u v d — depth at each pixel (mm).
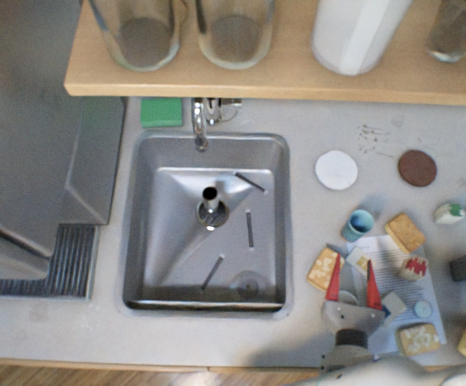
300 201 904
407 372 392
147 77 517
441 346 793
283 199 907
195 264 1023
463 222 890
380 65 529
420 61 533
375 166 937
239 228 1058
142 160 980
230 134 960
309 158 943
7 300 818
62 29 604
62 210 772
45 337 793
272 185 1103
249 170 1117
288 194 906
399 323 809
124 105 991
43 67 548
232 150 1014
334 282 721
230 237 1049
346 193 912
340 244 869
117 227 878
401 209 900
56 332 797
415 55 536
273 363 781
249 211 1069
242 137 957
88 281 807
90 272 814
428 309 806
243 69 523
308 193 911
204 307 855
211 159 1065
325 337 799
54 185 596
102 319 807
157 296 993
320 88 514
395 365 407
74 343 790
